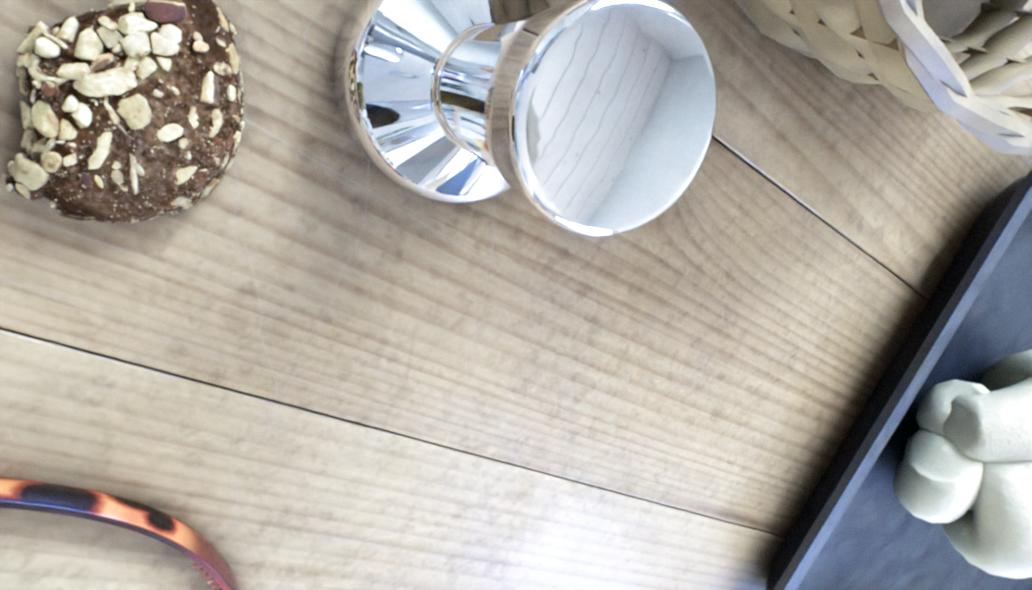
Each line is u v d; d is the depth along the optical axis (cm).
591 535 25.4
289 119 15.7
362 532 20.9
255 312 17.0
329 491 19.8
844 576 34.7
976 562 30.7
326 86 15.8
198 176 14.0
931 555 38.1
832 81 22.3
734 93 20.8
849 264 26.1
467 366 20.3
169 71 13.0
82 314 15.3
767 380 26.5
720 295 23.7
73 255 14.8
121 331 15.8
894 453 32.4
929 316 28.3
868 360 29.0
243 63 14.9
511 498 23.0
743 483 28.3
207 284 16.2
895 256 27.1
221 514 18.6
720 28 19.8
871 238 26.1
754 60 20.7
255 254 16.5
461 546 22.8
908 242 27.2
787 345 26.3
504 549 23.8
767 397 26.9
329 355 18.2
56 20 13.2
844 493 27.9
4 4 12.8
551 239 19.9
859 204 25.1
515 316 20.4
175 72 13.1
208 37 13.4
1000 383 30.5
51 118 12.4
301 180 16.3
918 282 28.4
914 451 29.7
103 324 15.6
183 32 13.0
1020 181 27.2
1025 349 34.1
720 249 22.9
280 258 16.7
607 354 22.5
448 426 20.8
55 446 16.1
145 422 16.8
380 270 18.0
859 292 27.0
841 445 30.5
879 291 27.5
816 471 30.4
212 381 17.1
